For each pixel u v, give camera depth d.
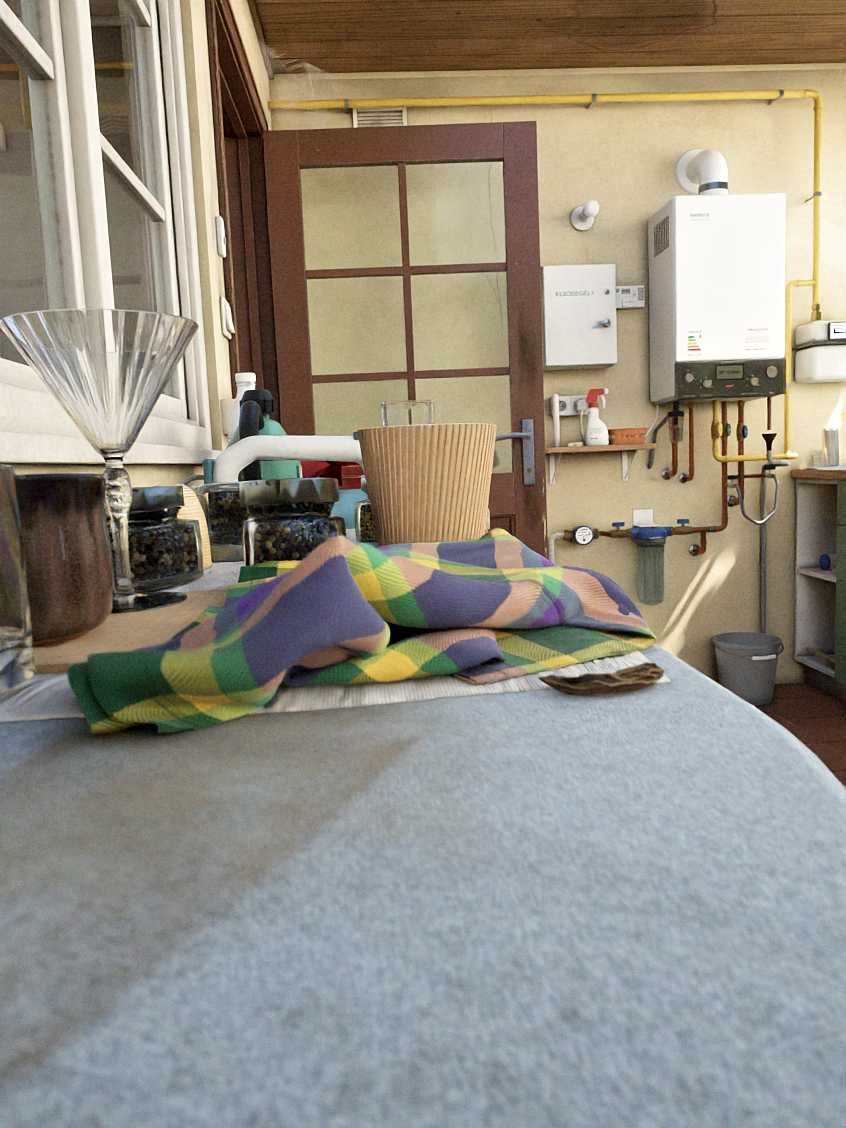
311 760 0.248
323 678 0.322
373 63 3.036
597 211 3.068
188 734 0.278
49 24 1.011
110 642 0.412
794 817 0.196
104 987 0.142
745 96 3.102
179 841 0.197
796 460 3.366
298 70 3.064
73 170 1.057
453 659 0.323
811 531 3.380
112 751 0.264
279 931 0.157
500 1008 0.132
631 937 0.150
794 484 3.377
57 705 0.317
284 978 0.142
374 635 0.297
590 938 0.150
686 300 2.971
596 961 0.143
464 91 3.133
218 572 0.715
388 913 0.162
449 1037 0.126
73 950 0.154
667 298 3.043
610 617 0.393
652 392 3.257
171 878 0.179
